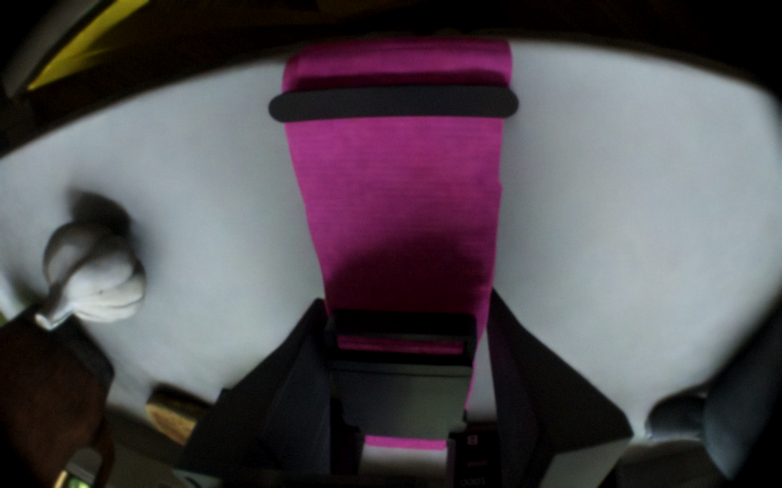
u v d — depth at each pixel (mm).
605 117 93
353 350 122
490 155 87
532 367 91
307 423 110
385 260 112
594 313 144
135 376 259
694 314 137
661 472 253
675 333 146
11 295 231
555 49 84
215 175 125
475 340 109
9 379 153
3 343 168
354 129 86
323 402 127
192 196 133
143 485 283
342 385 130
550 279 136
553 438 69
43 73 121
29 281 203
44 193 142
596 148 100
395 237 106
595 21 642
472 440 206
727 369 163
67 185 137
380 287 119
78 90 896
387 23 743
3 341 169
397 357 119
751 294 123
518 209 119
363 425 151
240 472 69
